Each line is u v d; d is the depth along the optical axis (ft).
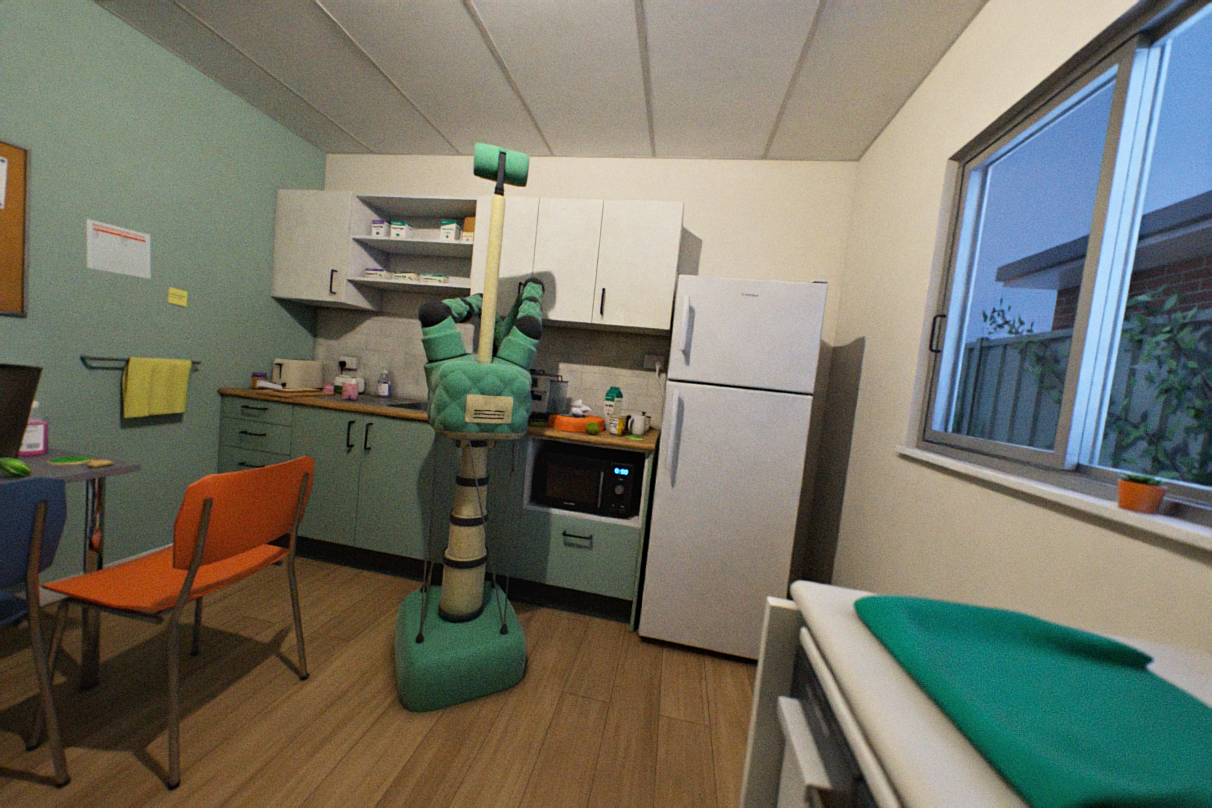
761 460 5.718
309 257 8.076
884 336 5.644
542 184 8.325
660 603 6.040
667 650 6.060
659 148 7.587
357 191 9.041
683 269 7.917
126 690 4.460
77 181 5.532
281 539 7.779
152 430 6.633
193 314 7.006
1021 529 3.149
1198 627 2.067
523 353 5.435
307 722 4.305
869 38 4.844
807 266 7.538
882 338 5.694
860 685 1.412
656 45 5.264
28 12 4.985
